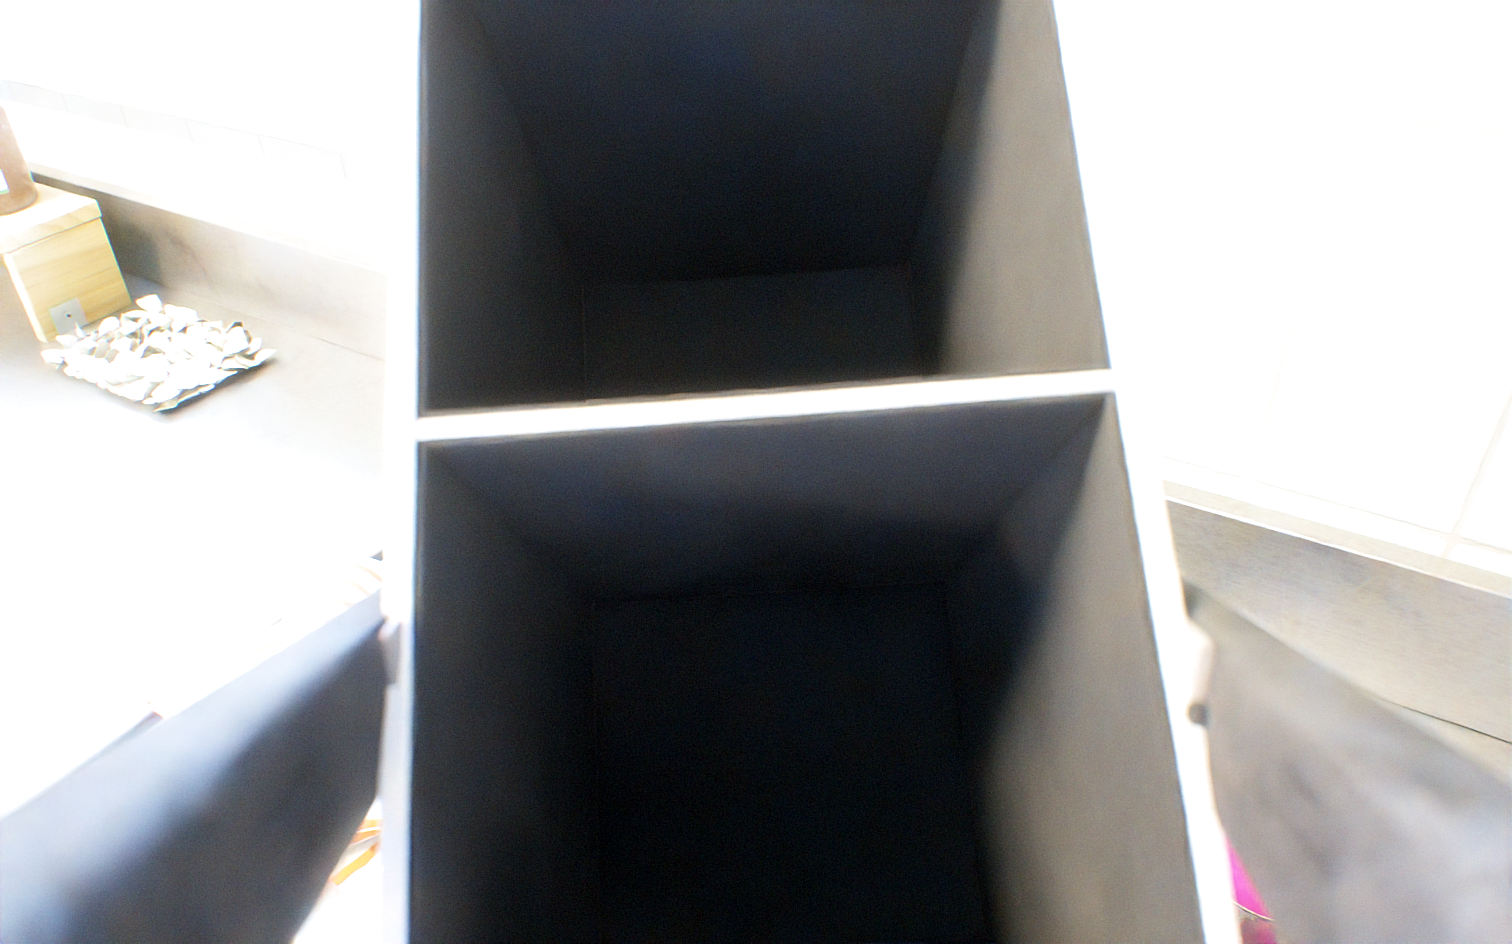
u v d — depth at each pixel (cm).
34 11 113.2
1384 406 53.6
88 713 61.6
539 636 17.0
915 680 21.9
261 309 100.6
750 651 22.1
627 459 12.7
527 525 15.5
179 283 106.2
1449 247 48.5
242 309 102.4
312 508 77.1
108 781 7.6
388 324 91.2
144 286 108.3
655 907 20.9
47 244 96.3
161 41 99.3
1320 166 49.7
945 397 11.7
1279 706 9.2
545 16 15.9
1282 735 9.0
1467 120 45.6
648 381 23.7
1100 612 12.5
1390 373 52.6
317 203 91.2
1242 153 51.2
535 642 16.7
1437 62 45.2
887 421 11.9
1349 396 54.2
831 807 21.3
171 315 99.3
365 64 89.9
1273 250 52.6
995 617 18.0
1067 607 13.7
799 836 21.2
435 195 12.9
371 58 91.2
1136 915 12.0
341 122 78.2
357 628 10.6
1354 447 55.4
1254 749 9.5
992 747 19.0
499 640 14.4
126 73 90.5
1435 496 54.4
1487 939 6.3
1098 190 12.2
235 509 77.2
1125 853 12.2
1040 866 16.2
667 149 19.3
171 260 104.8
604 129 18.6
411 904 10.5
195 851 7.4
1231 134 51.0
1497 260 47.7
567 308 22.0
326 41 93.0
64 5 111.3
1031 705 16.0
